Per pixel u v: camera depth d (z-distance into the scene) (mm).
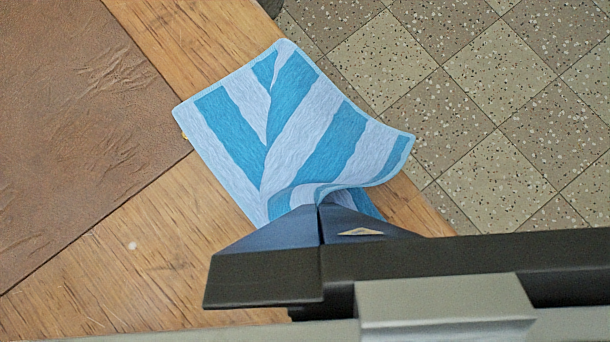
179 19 237
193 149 222
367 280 52
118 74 228
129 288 212
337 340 51
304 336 52
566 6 1154
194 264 214
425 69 1122
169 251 215
